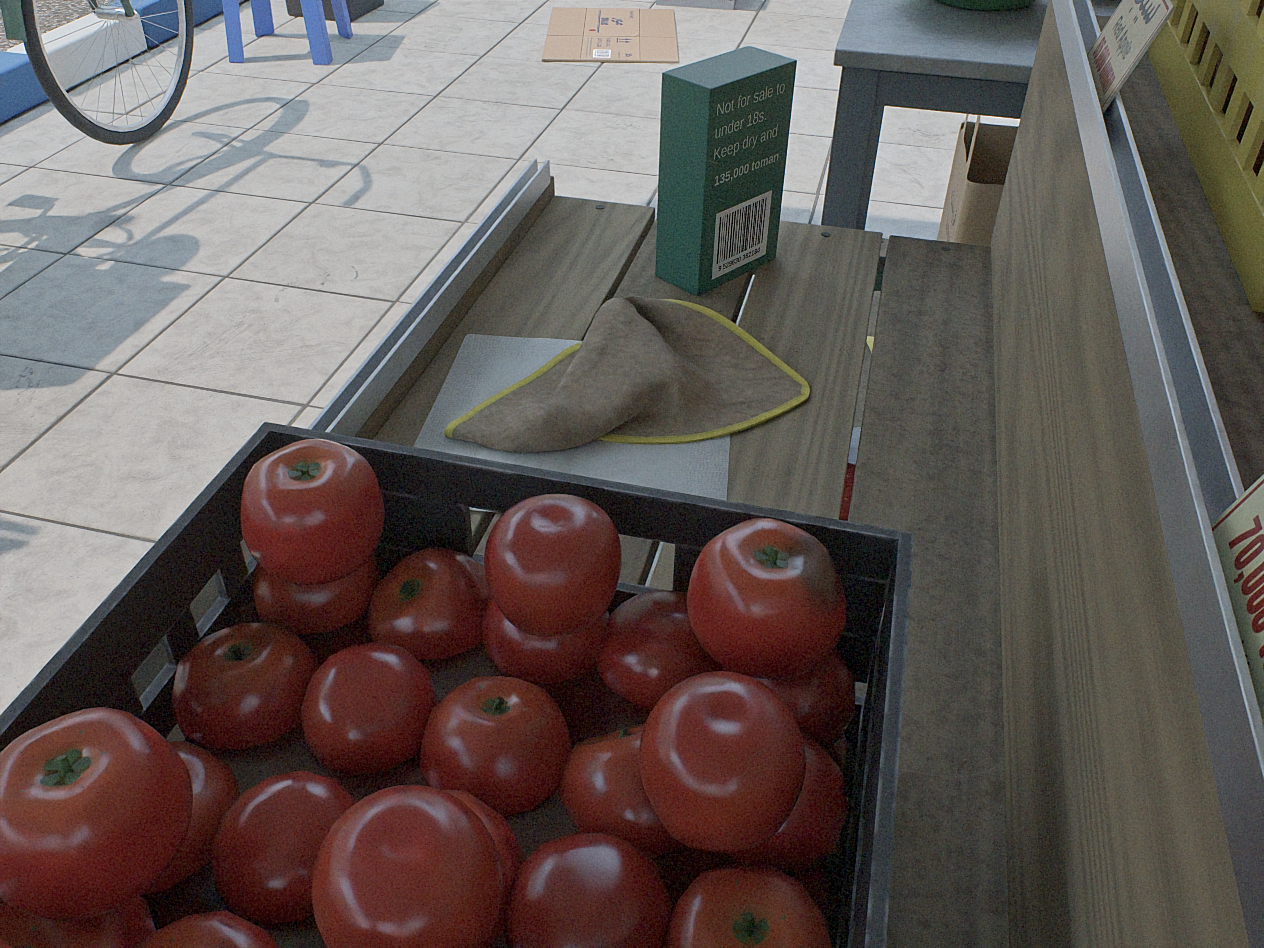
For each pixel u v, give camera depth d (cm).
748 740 34.9
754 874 36.5
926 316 86.4
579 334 83.6
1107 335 45.3
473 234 87.8
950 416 75.5
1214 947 24.6
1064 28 71.6
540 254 94.2
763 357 80.1
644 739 36.4
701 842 35.5
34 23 256.2
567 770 41.4
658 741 35.6
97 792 32.5
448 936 30.8
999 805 50.5
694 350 81.2
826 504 67.7
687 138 81.7
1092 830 35.6
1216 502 32.3
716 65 82.2
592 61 361.7
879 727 38.7
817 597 40.3
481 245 86.5
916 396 77.4
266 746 43.4
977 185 166.9
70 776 33.2
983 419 75.2
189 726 43.4
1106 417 43.1
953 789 51.1
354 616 48.7
